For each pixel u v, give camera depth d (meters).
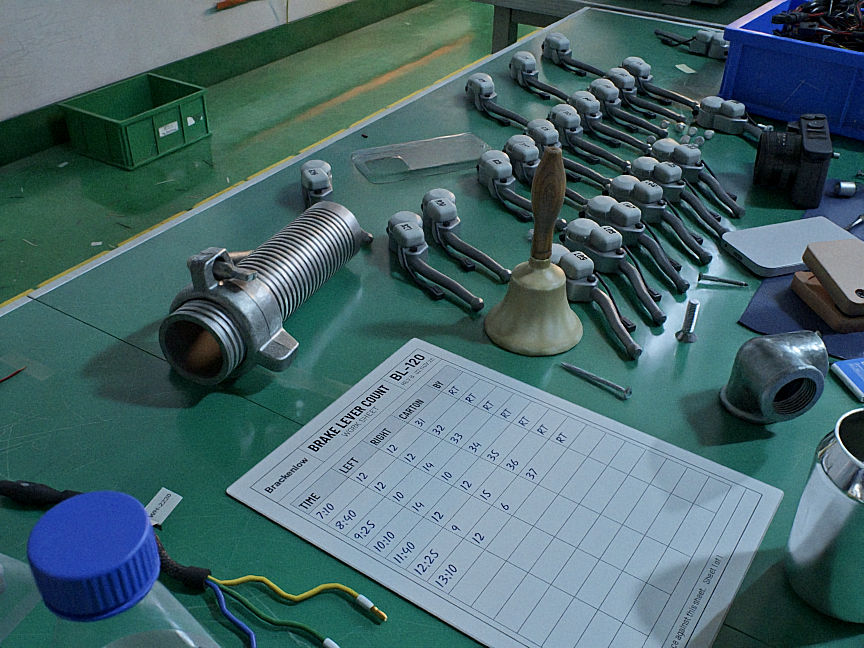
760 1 1.645
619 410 0.638
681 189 0.913
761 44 1.091
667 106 1.166
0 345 0.688
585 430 0.616
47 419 0.616
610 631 0.478
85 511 0.246
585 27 1.473
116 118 3.066
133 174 2.814
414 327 0.721
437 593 0.497
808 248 0.751
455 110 1.136
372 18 4.303
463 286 0.776
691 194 0.906
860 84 1.049
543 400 0.643
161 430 0.609
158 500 0.537
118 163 2.848
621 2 1.616
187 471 0.576
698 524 0.544
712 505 0.558
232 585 0.493
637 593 0.500
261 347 0.629
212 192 2.714
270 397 0.641
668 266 0.789
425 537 0.531
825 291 0.757
